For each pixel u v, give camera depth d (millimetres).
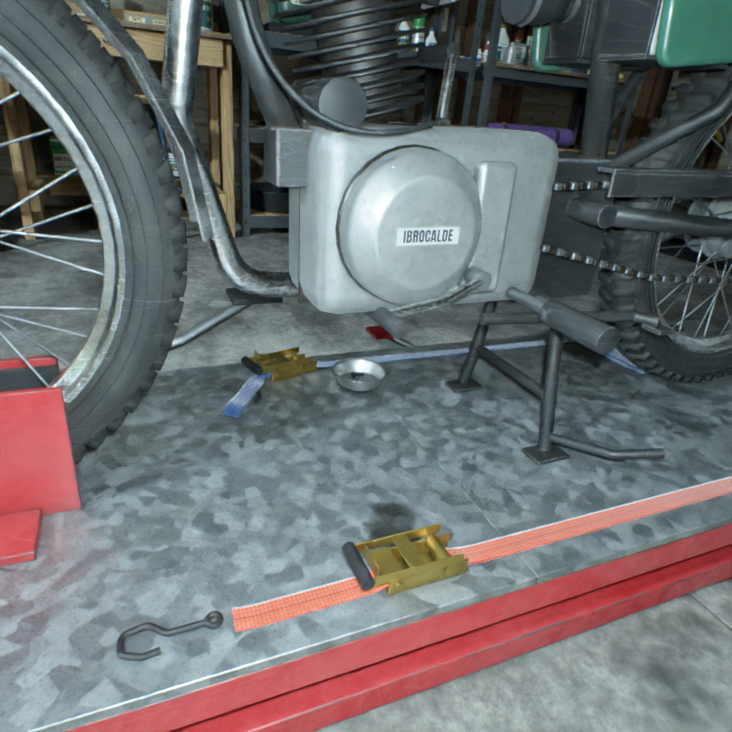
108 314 602
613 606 738
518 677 683
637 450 745
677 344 989
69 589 544
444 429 877
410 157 561
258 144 3130
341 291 632
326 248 610
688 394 1070
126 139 522
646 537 682
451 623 581
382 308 558
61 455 612
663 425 948
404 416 906
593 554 647
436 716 630
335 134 565
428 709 637
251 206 2886
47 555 581
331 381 1000
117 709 447
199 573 575
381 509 688
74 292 1816
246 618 528
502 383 1049
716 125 804
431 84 3261
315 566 596
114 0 2615
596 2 708
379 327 1268
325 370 1040
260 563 594
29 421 583
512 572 611
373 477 749
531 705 651
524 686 672
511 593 602
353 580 581
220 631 515
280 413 883
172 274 594
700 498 762
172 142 611
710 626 778
